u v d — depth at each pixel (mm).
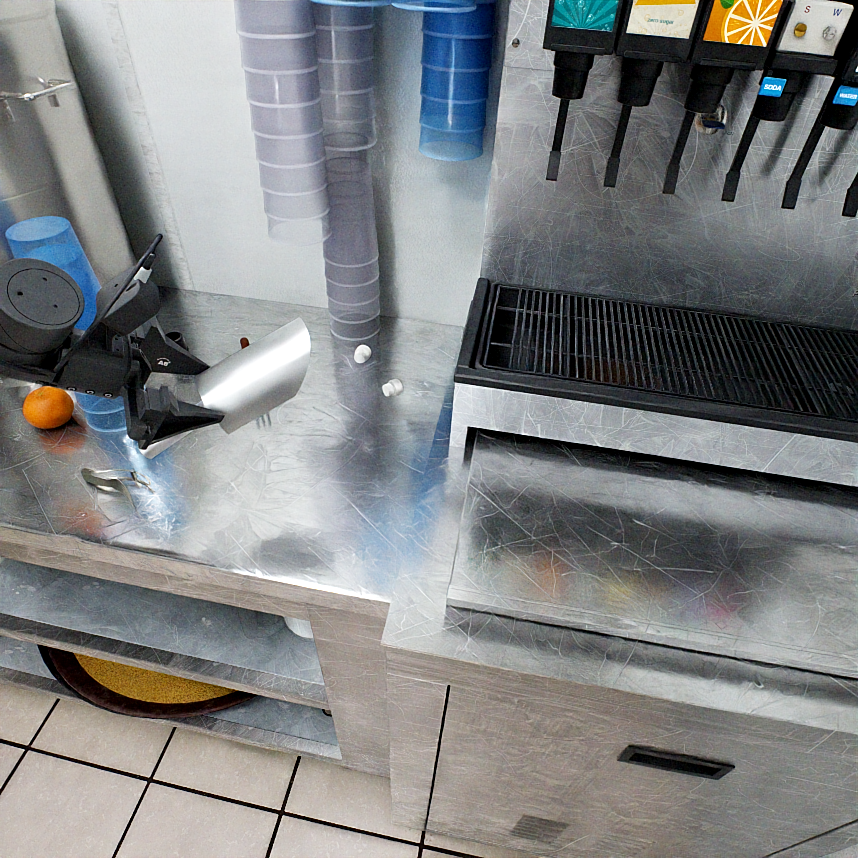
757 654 482
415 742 696
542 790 746
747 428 599
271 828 1159
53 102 713
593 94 607
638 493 630
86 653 954
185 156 910
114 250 877
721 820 705
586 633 525
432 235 927
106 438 780
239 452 771
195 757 1249
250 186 925
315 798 1203
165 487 721
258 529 680
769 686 494
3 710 1298
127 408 500
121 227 901
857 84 484
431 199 886
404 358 945
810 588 548
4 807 1157
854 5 459
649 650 515
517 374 626
